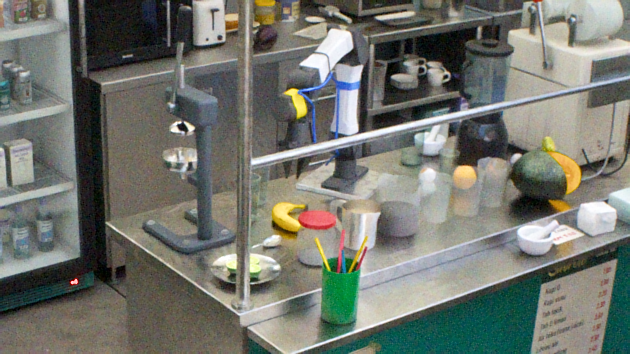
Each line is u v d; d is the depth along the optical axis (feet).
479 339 10.643
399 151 11.913
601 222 10.241
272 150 16.039
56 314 15.016
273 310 8.975
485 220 10.308
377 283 9.476
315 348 8.612
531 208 10.545
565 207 10.561
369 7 16.911
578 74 10.911
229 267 9.310
